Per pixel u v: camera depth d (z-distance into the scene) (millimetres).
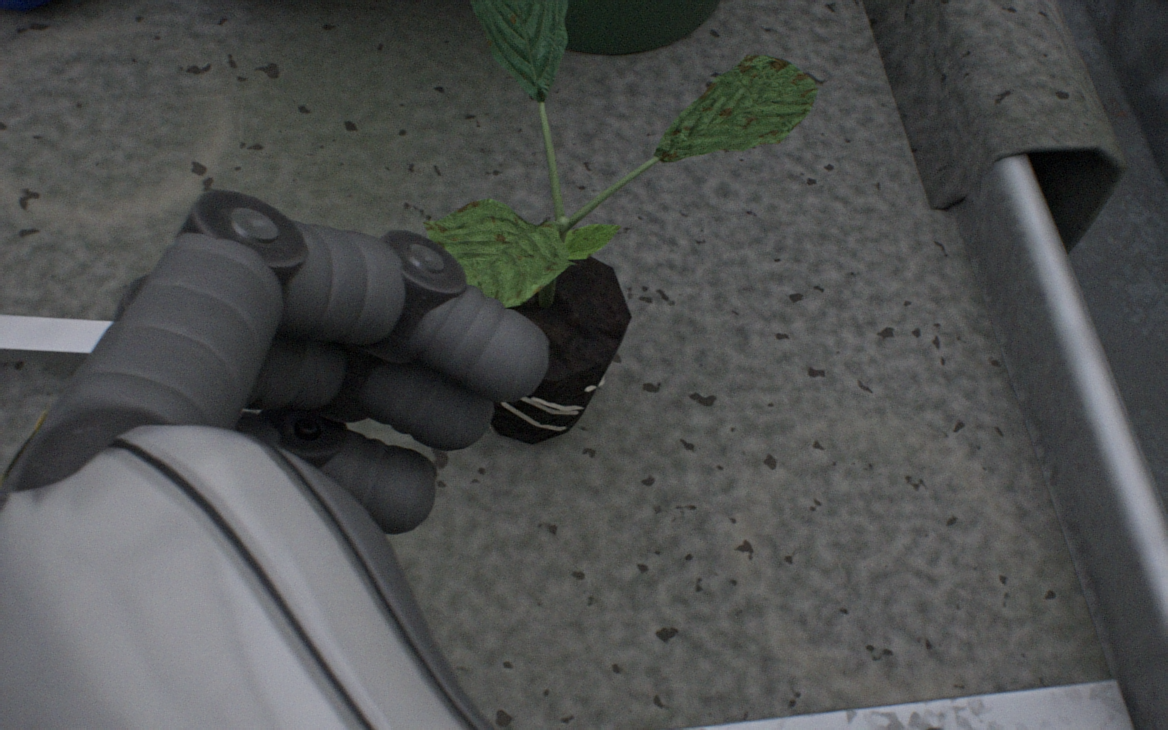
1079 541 279
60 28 312
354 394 155
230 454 90
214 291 116
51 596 85
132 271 280
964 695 260
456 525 262
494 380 145
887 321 305
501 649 250
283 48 319
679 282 301
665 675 252
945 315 309
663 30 330
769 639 260
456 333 143
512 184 309
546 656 251
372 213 298
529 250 181
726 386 289
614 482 272
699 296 300
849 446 286
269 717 79
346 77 318
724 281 304
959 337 306
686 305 298
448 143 312
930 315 308
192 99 307
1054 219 358
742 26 348
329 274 133
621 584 261
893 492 281
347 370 153
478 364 145
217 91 309
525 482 269
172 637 82
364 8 330
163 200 291
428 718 83
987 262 313
